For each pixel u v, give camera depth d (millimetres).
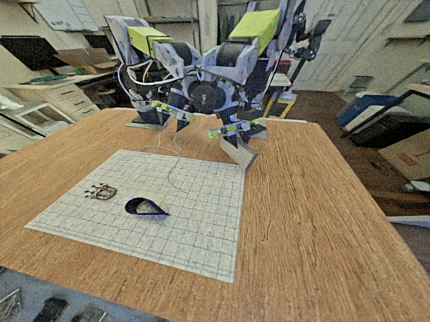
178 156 443
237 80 215
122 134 551
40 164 424
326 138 508
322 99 2712
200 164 411
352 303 195
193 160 425
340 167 396
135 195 332
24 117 1484
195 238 259
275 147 472
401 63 2419
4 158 449
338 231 266
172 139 518
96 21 2091
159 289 209
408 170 1191
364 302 195
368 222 278
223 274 219
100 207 310
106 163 420
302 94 2963
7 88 1334
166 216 292
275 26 224
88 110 1718
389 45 2238
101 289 209
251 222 282
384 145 1454
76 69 1619
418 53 2265
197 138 521
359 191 334
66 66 1860
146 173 386
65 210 306
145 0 2238
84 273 224
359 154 1446
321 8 2007
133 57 333
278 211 299
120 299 201
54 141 520
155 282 215
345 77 2770
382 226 272
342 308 191
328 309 191
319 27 998
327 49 2419
